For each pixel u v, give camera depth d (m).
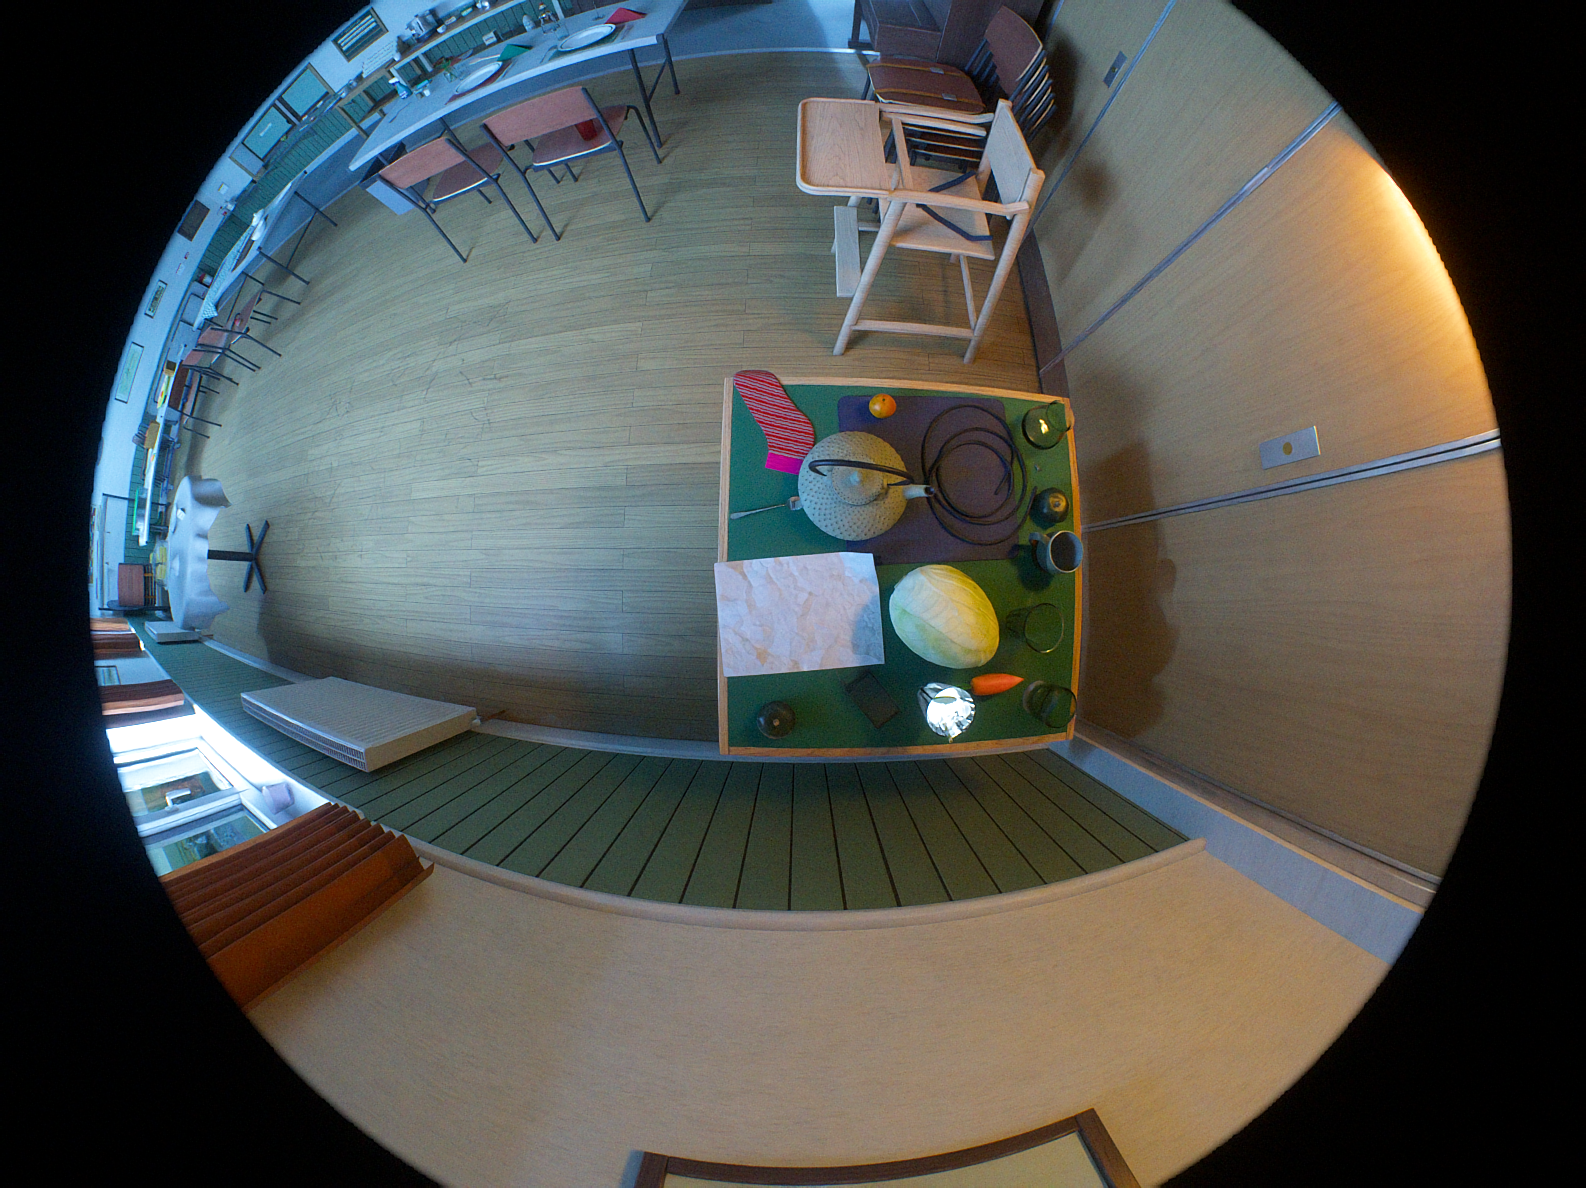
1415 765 0.177
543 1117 0.188
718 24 1.705
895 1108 0.266
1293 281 0.410
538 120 0.919
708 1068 0.332
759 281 1.624
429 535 1.592
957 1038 0.370
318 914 0.280
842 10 1.716
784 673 0.886
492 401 1.609
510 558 1.590
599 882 0.714
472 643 1.580
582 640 1.582
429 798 0.872
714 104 1.664
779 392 0.898
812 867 0.831
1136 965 0.408
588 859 0.787
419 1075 0.158
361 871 0.418
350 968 0.265
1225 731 0.703
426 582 1.586
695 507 1.597
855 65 1.681
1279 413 0.550
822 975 0.524
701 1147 0.203
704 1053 0.358
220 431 1.613
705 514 1.597
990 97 1.110
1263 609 0.631
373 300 1.631
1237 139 0.352
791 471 0.894
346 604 1.581
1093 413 1.261
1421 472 0.214
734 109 1.662
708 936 0.608
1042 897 0.636
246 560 1.481
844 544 0.893
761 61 1.681
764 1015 0.438
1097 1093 0.203
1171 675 0.918
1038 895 0.637
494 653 1.579
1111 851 0.745
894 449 0.855
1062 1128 0.163
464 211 1.645
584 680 1.578
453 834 0.751
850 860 0.857
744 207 1.637
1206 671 0.793
